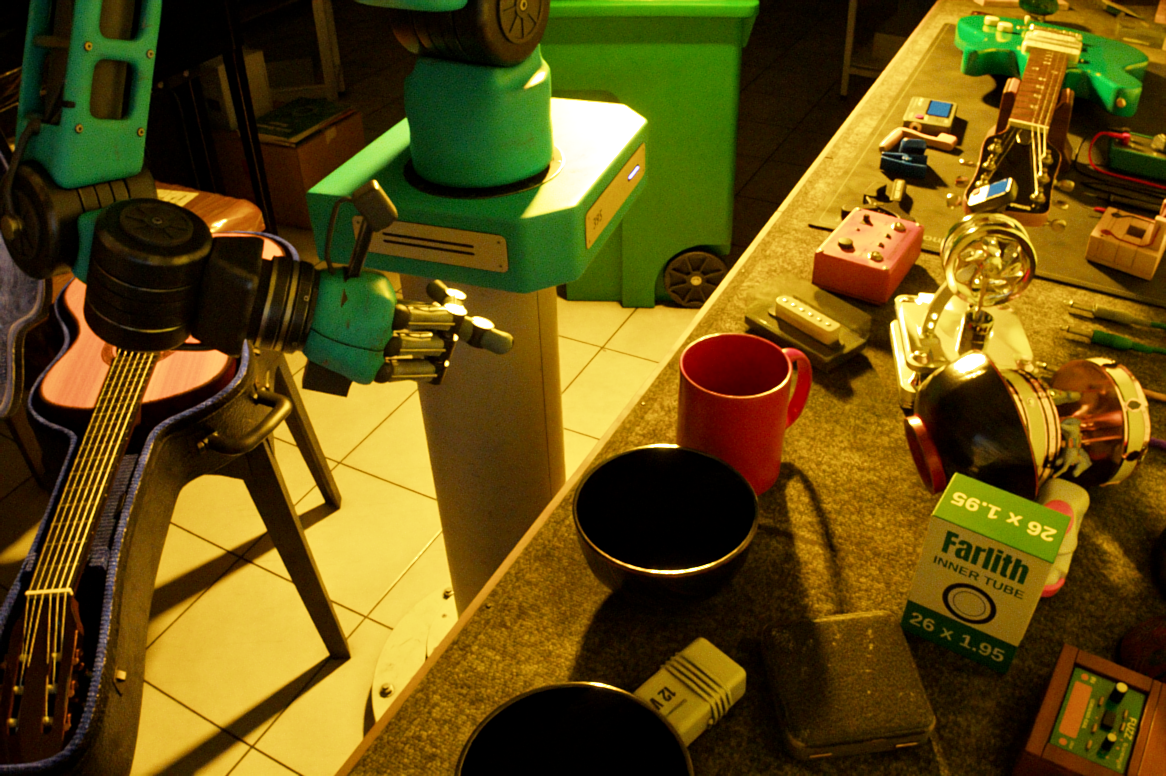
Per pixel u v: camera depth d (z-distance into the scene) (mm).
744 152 3179
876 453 746
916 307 817
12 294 1400
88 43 515
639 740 507
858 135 1264
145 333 547
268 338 572
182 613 1657
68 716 848
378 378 599
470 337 660
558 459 1166
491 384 1035
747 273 976
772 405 661
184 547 1789
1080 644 584
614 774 510
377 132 3453
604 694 505
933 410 649
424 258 920
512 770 507
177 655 1579
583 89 2080
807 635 583
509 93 858
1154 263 922
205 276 552
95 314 541
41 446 1225
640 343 2288
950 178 1142
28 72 543
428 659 608
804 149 3190
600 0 1969
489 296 970
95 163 547
